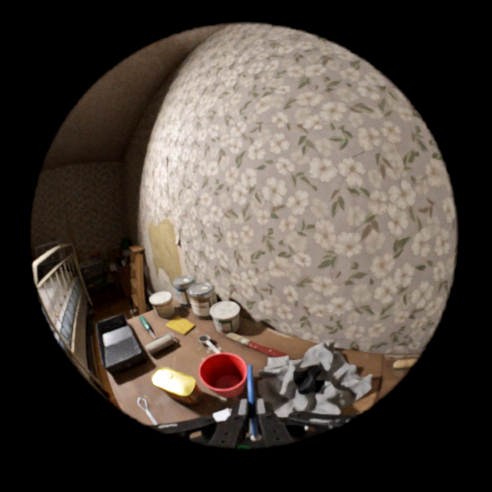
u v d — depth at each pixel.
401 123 0.143
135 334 0.396
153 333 0.424
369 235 0.275
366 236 0.280
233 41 0.316
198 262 0.737
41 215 0.955
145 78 0.681
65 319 0.430
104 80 0.393
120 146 1.838
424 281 0.170
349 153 0.265
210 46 0.406
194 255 0.750
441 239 0.131
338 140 0.272
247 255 0.525
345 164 0.280
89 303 1.224
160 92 0.874
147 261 1.502
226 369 0.281
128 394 0.147
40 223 0.946
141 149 1.230
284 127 0.350
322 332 0.382
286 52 0.235
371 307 0.279
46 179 0.924
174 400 0.181
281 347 0.374
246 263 0.535
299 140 0.336
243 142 0.447
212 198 0.587
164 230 0.962
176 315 0.556
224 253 0.599
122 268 1.607
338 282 0.341
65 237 1.521
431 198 0.143
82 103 0.456
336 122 0.259
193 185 0.657
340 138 0.267
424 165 0.137
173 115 0.719
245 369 0.235
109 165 2.172
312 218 0.365
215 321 0.460
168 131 0.775
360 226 0.287
